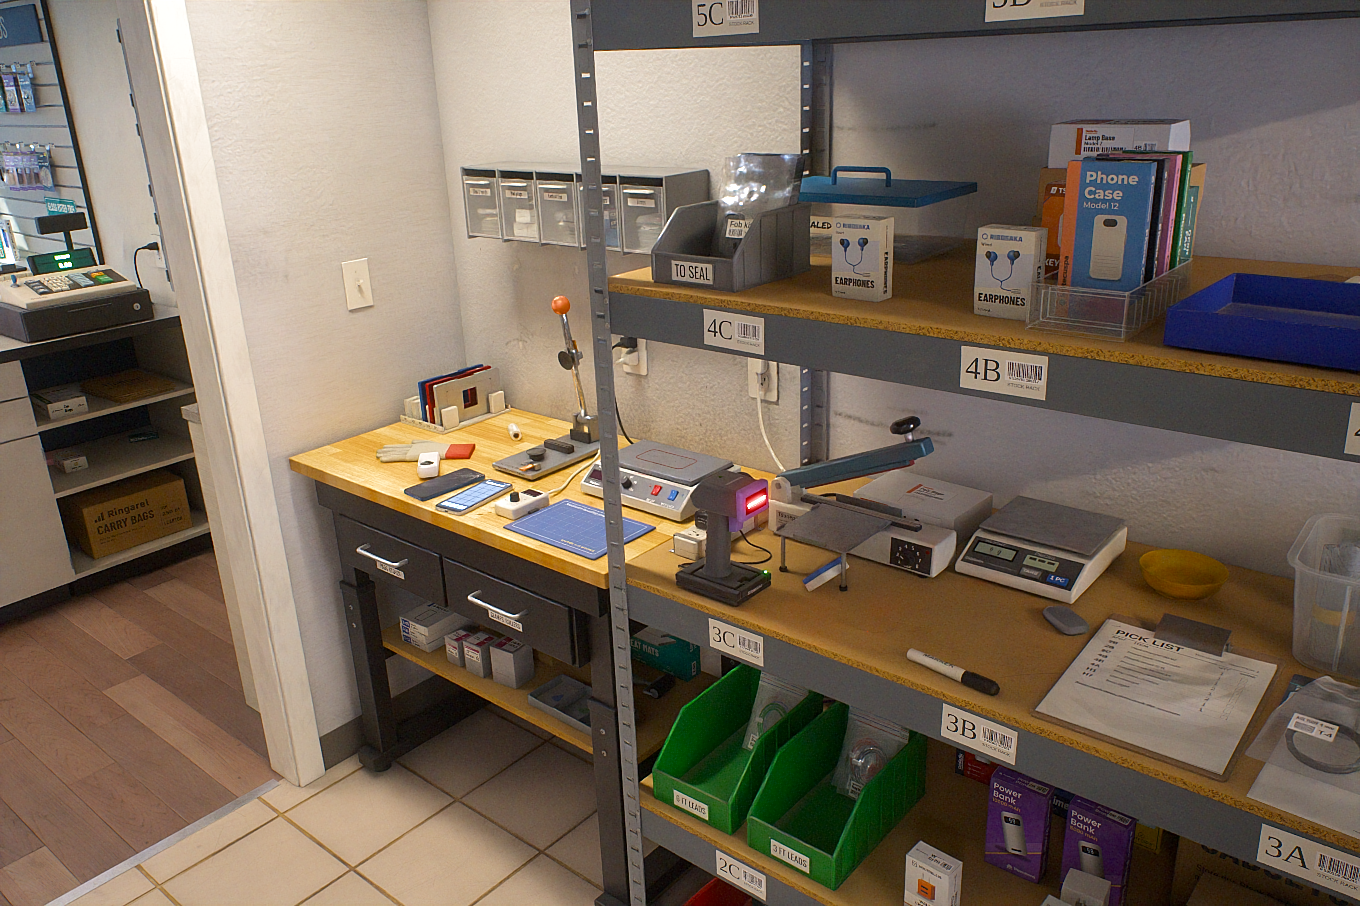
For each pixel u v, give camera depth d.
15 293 3.453
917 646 1.499
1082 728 1.299
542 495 2.129
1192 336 1.094
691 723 1.937
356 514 2.402
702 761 1.983
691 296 1.475
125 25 2.140
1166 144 1.416
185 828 2.562
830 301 1.397
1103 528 1.692
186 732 2.943
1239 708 1.322
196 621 3.546
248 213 2.310
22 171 4.227
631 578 1.732
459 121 2.593
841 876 1.675
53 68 3.932
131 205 3.883
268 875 2.403
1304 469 1.593
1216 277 1.443
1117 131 1.448
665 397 2.410
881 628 1.550
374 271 2.580
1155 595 1.610
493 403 2.693
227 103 2.229
